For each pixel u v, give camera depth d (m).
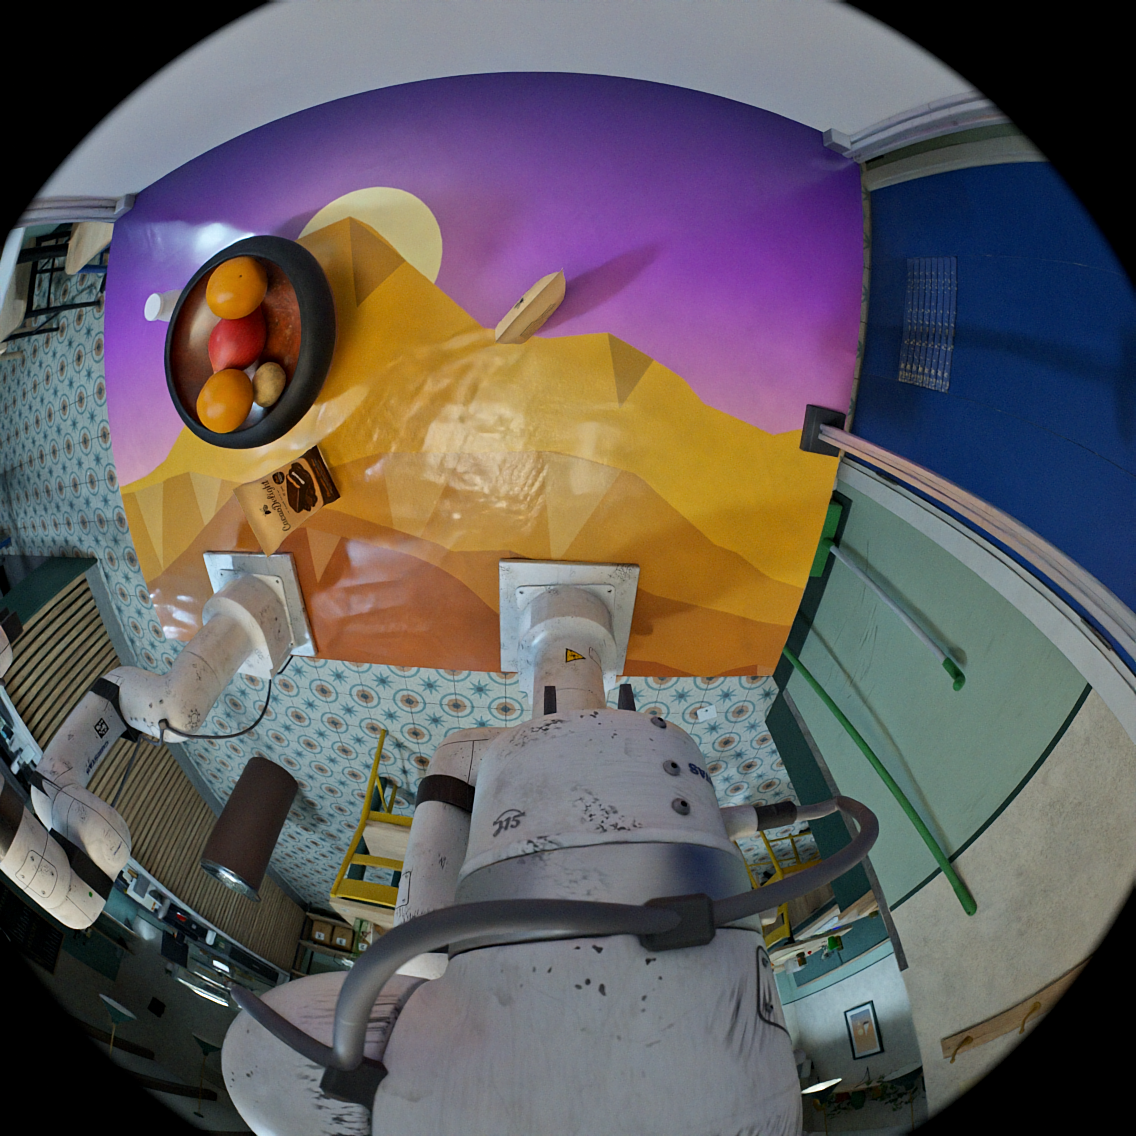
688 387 0.474
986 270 0.471
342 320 0.424
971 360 0.631
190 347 0.362
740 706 1.791
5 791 0.100
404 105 0.278
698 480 0.531
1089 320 0.226
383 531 0.560
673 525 0.560
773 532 0.564
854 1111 0.907
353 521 0.552
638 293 0.421
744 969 0.057
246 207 0.322
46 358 0.839
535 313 0.305
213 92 0.123
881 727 1.007
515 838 0.096
